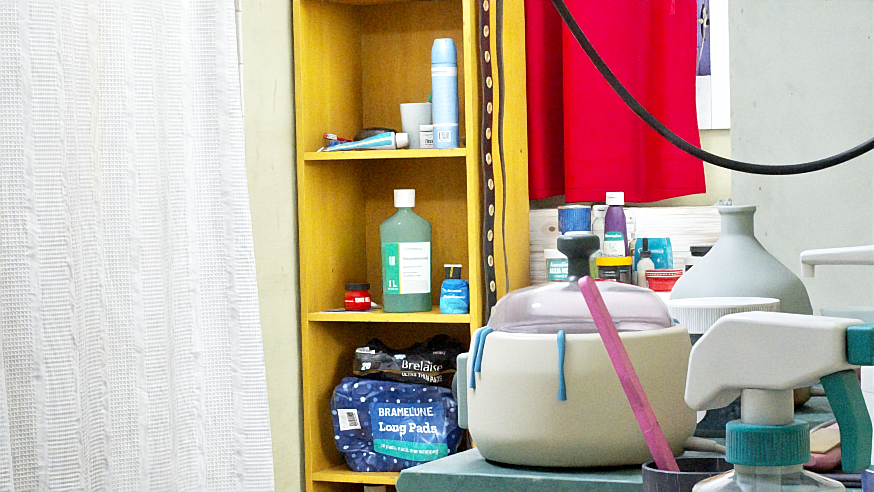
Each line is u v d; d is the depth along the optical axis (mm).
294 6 4519
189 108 4312
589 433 1304
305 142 4534
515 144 4538
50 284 3827
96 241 4019
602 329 1189
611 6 4554
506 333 1334
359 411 4511
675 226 4513
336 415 4525
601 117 4557
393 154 4431
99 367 4016
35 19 3814
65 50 3889
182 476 4267
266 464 4323
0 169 3769
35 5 3814
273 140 4485
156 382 4110
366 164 4767
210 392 4317
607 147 4560
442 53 4381
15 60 3787
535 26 4613
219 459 4323
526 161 4590
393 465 4529
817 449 1250
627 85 4565
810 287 2808
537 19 4614
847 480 1228
